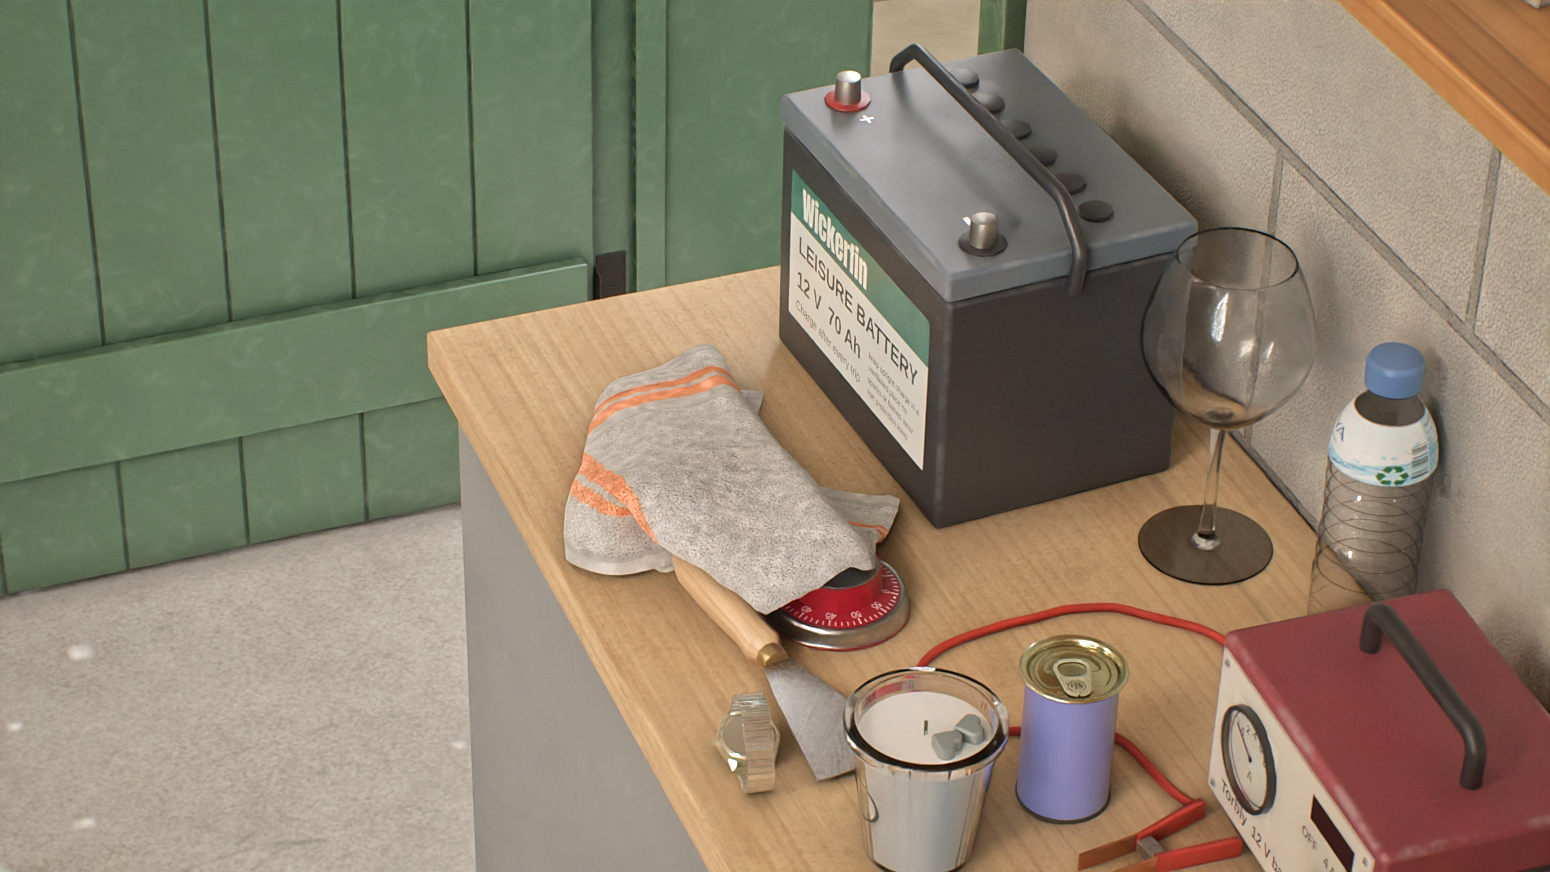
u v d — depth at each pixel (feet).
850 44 11.907
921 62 7.408
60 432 11.440
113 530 11.802
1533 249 6.239
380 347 11.713
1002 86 7.501
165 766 11.130
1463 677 6.236
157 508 11.818
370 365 11.738
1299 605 7.050
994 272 6.913
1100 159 7.255
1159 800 6.554
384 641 11.673
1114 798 6.557
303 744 11.231
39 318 11.243
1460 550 6.708
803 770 6.611
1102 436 7.282
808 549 6.862
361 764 11.155
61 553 11.777
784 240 7.637
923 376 7.100
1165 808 6.536
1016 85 7.505
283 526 12.049
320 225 11.434
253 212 11.315
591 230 11.833
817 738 6.647
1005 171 7.208
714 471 7.074
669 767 6.627
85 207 11.080
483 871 8.663
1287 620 6.369
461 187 11.550
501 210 11.657
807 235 7.504
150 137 11.027
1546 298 6.230
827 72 11.936
